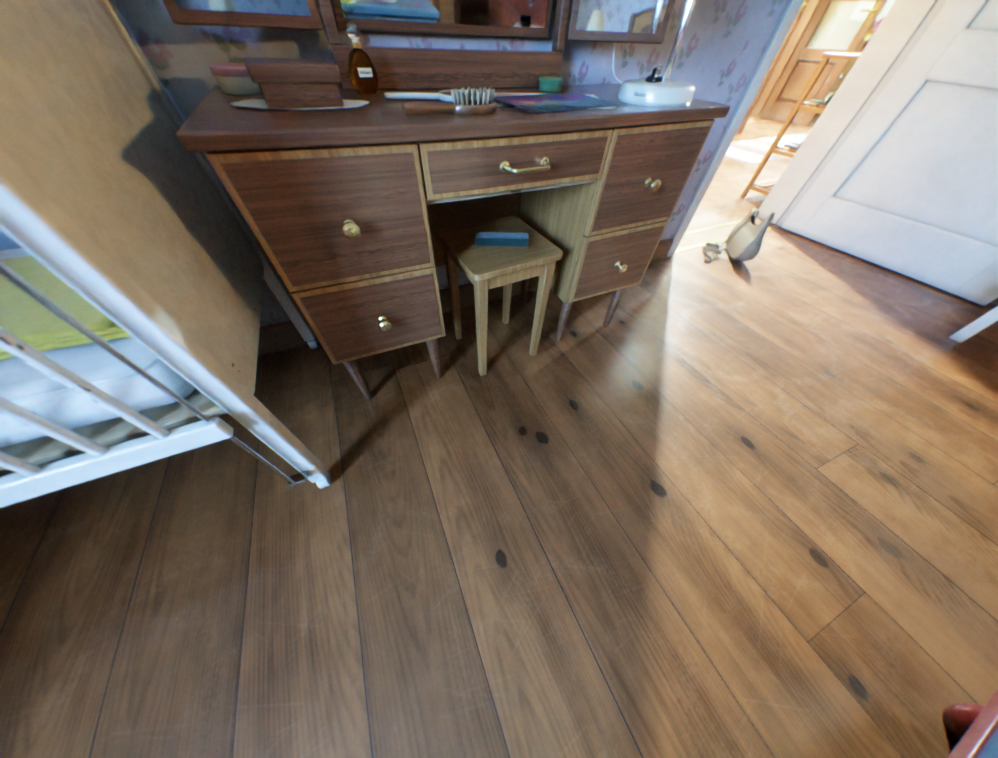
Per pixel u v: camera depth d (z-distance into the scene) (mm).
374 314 766
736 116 1312
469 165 618
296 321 1079
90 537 755
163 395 499
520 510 818
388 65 738
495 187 672
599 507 831
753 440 990
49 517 781
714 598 711
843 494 886
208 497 820
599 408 1051
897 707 612
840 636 679
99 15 528
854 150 1713
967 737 520
